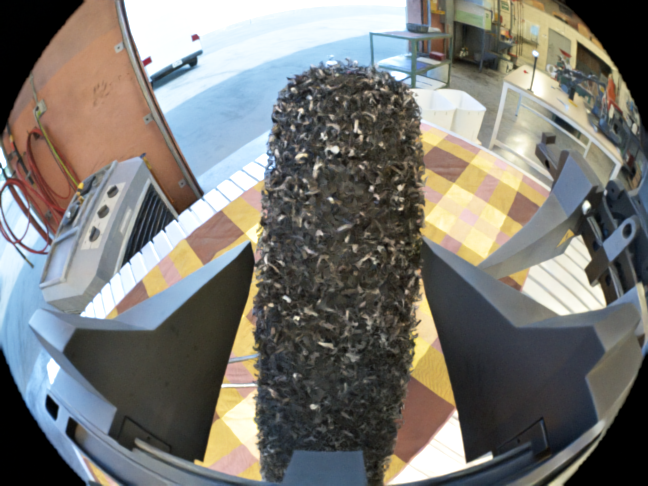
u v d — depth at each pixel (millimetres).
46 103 559
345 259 82
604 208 65
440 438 237
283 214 89
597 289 288
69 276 458
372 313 82
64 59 483
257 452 251
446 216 442
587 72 4026
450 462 210
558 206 80
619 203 56
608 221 63
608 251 58
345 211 82
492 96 2761
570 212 74
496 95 2797
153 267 453
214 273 72
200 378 61
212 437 263
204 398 61
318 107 82
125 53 869
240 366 329
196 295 62
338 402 74
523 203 439
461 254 393
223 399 300
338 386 79
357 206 83
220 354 73
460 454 214
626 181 1582
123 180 712
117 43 768
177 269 443
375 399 78
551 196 84
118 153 1254
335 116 82
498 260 91
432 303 83
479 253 388
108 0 426
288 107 94
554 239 88
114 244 594
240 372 324
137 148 1356
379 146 86
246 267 92
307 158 87
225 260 80
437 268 78
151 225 832
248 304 385
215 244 461
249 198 528
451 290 70
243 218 496
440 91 1578
